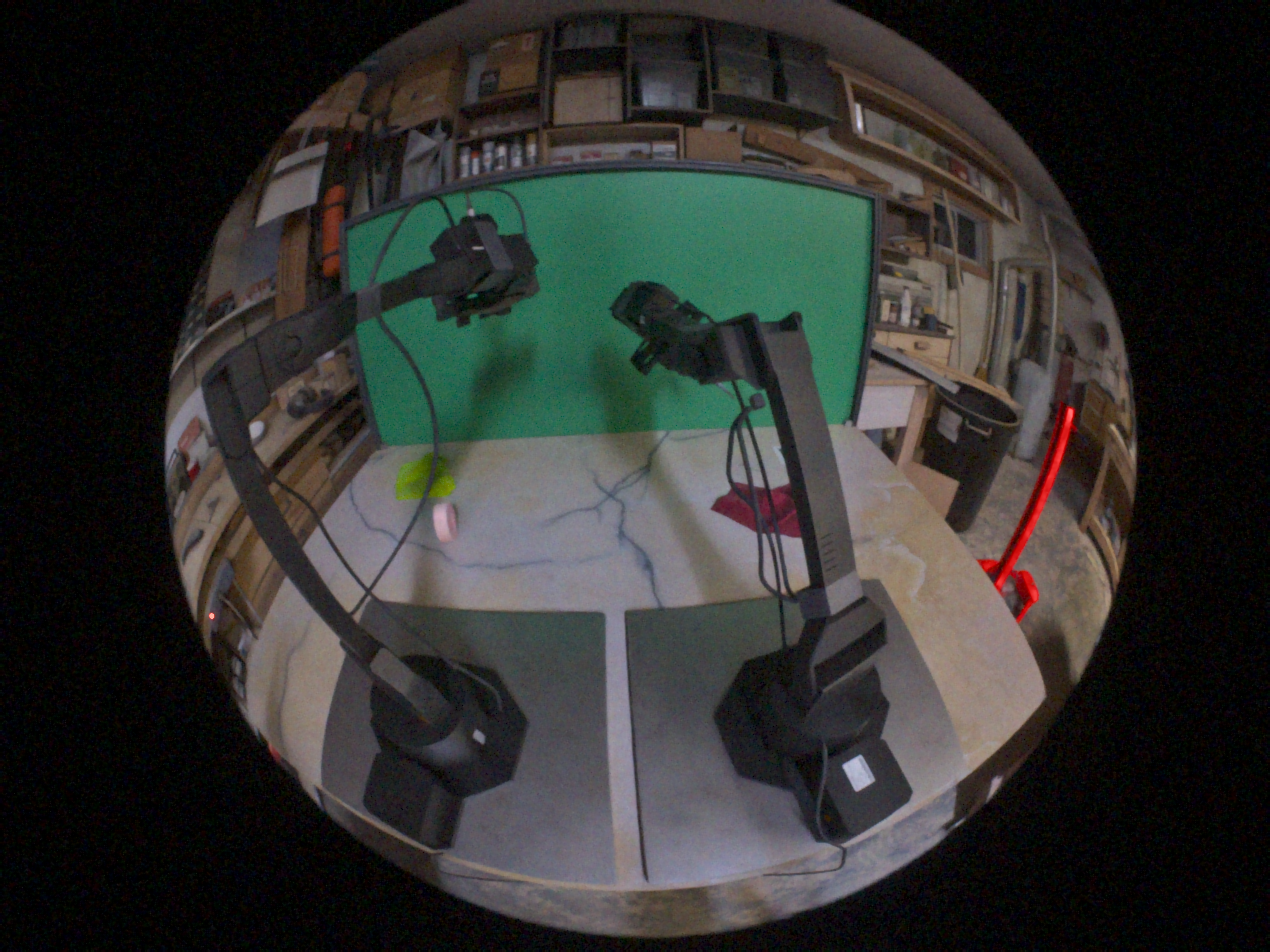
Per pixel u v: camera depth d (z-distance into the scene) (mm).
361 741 290
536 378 940
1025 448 2506
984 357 2658
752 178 738
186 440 535
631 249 811
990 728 264
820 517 305
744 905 387
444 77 1109
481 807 263
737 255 830
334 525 681
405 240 732
